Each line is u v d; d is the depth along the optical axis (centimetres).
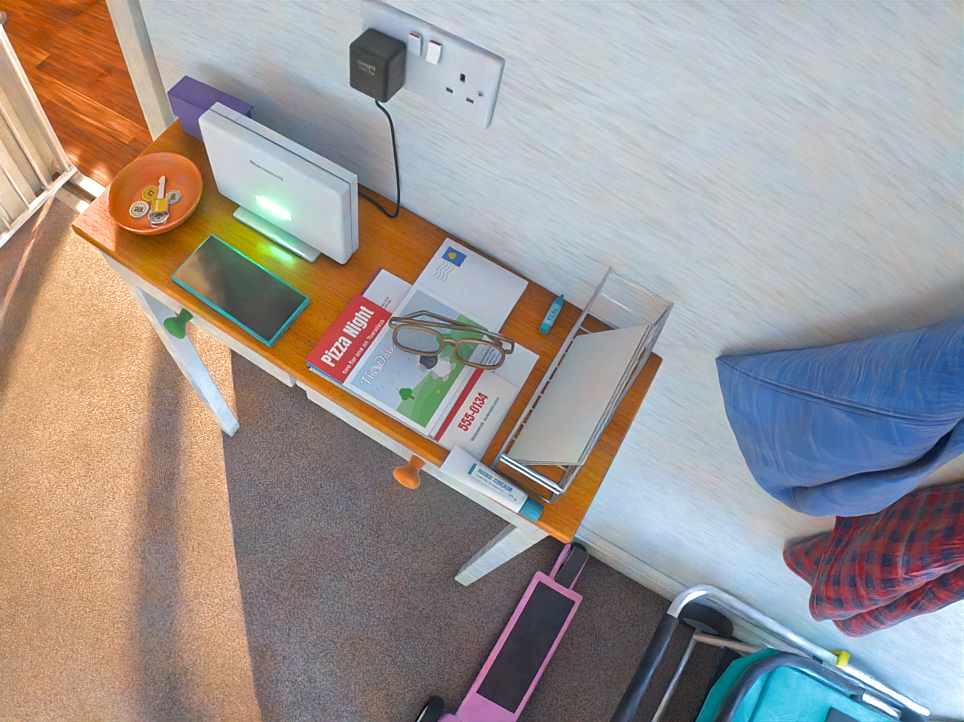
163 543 140.8
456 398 71.2
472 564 120.0
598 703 141.0
